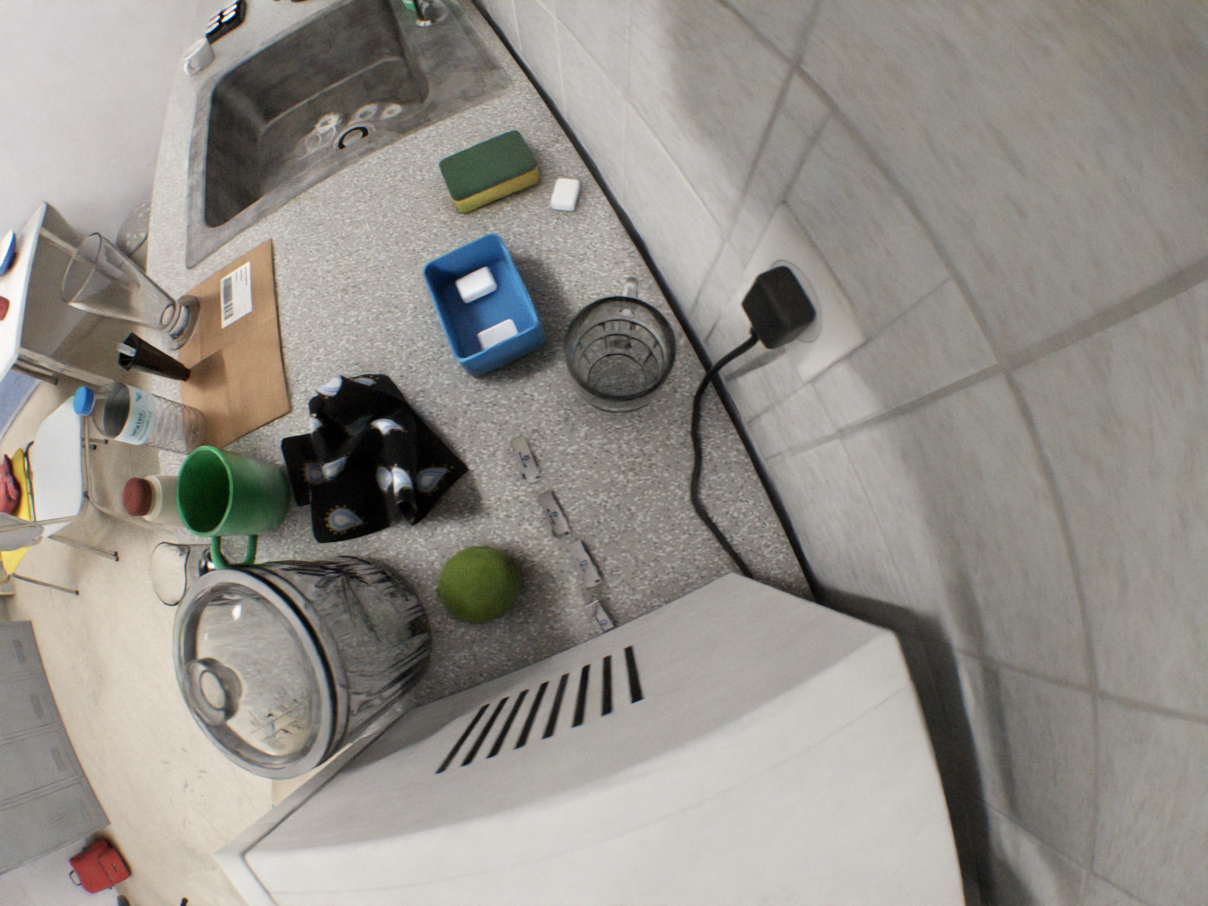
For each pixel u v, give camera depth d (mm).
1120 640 103
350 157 492
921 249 154
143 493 329
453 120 501
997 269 122
